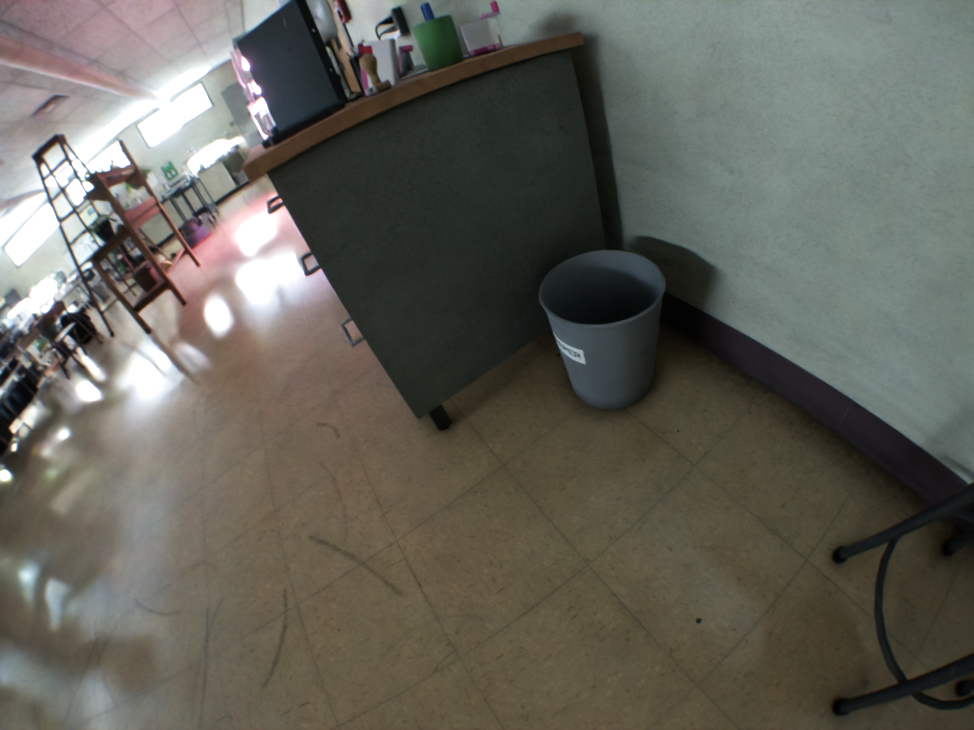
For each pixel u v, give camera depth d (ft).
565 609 2.124
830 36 1.043
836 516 1.879
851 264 1.644
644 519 2.370
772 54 1.352
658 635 1.848
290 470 3.572
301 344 5.173
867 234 1.467
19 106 6.103
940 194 0.998
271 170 1.688
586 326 2.377
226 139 23.988
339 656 2.206
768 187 1.881
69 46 5.877
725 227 2.345
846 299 1.778
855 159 1.316
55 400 9.186
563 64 2.221
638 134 2.496
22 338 9.561
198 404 5.038
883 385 1.757
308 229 1.985
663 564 2.129
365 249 2.226
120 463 4.713
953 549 1.278
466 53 3.459
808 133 1.466
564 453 2.904
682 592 1.973
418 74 2.450
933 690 0.899
